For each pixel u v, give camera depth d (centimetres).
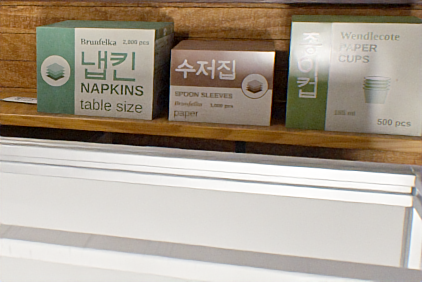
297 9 155.0
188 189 93.1
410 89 128.4
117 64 145.9
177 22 164.4
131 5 167.3
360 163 85.4
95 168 92.9
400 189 82.0
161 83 152.0
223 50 139.1
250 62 137.6
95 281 99.8
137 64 144.3
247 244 92.0
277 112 152.5
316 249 89.4
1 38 180.4
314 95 134.2
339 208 87.6
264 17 157.6
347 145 130.9
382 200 82.0
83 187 97.6
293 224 89.7
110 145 95.3
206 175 88.8
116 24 155.8
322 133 132.4
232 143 165.4
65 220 99.5
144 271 54.2
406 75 128.1
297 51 133.7
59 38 149.6
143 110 145.7
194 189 92.8
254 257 53.5
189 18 163.3
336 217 87.9
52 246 56.3
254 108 139.1
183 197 93.5
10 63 180.7
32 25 176.7
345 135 130.9
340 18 140.5
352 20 135.4
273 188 85.7
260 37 158.7
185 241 94.6
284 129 136.0
